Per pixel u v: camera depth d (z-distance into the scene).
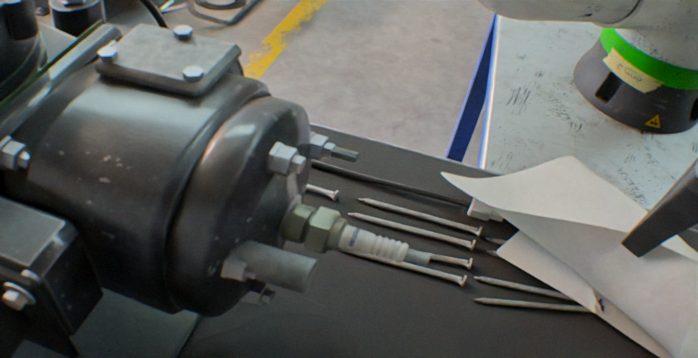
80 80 0.283
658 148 0.664
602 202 0.502
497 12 0.563
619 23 0.567
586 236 0.426
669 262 0.391
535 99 0.699
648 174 0.634
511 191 0.524
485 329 0.441
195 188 0.252
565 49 0.776
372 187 0.523
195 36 0.294
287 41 2.131
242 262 0.264
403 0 2.377
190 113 0.267
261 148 0.263
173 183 0.249
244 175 0.256
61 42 0.336
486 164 0.622
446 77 2.067
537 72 0.735
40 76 0.288
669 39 0.596
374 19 2.267
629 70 0.650
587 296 0.455
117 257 0.264
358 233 0.296
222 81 0.286
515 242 0.489
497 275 0.473
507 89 0.706
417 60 2.117
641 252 0.399
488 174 0.544
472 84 0.998
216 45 0.290
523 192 0.523
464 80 2.065
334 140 0.556
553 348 0.433
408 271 0.470
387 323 0.439
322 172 0.530
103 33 0.308
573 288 0.459
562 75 0.736
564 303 0.460
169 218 0.251
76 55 0.295
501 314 0.450
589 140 0.661
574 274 0.470
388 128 1.876
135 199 0.248
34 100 0.273
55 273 0.249
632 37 0.626
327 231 0.291
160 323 0.417
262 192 0.267
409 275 0.468
